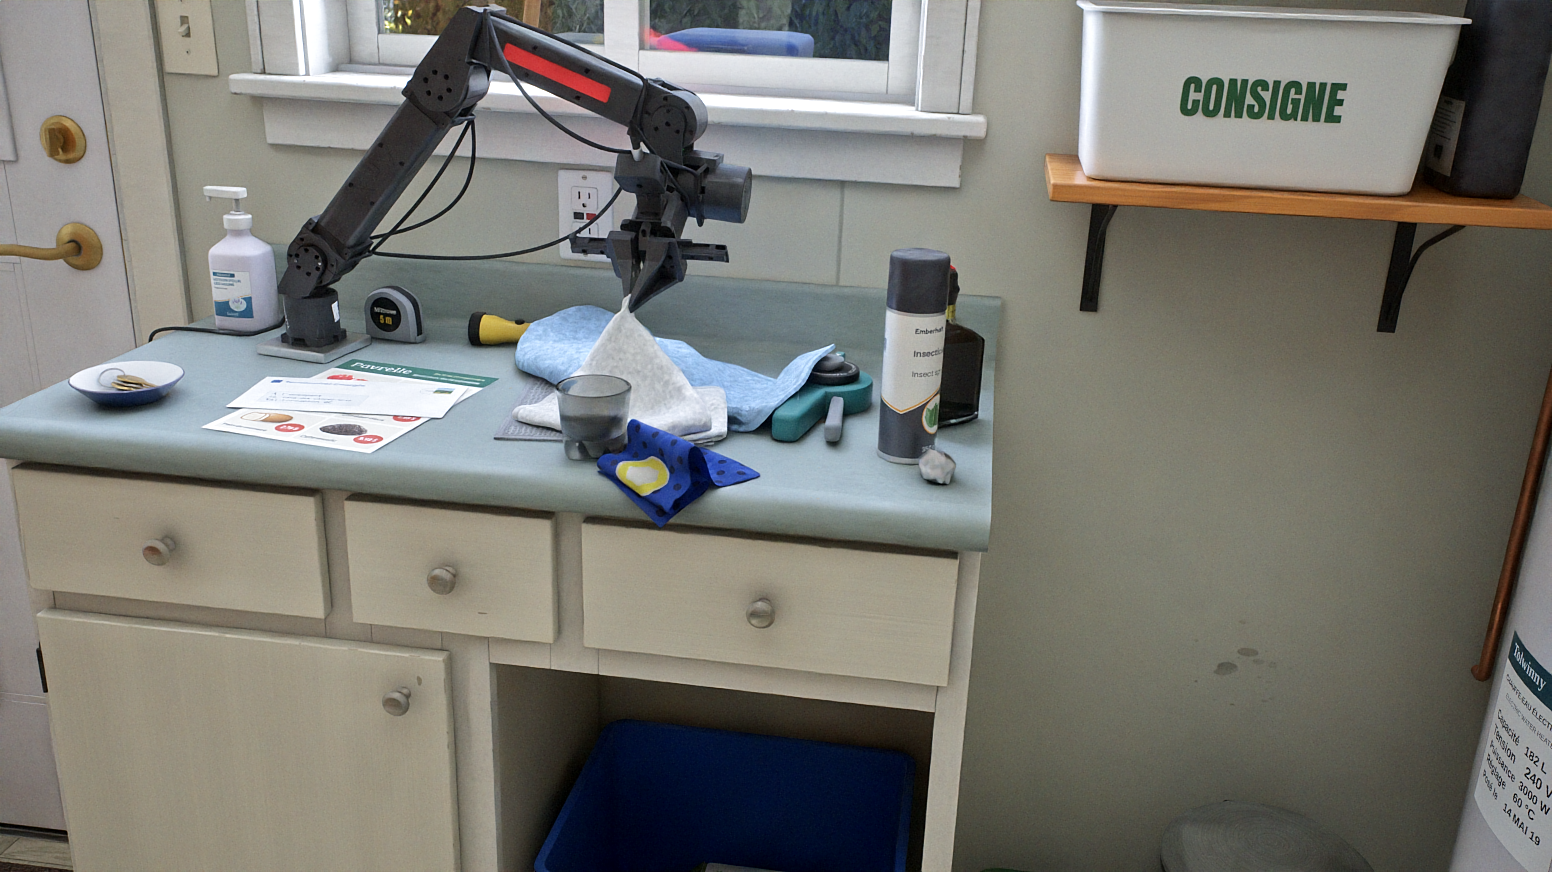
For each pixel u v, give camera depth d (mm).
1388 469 1635
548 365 1495
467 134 1656
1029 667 1797
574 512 1265
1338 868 1586
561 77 1439
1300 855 1595
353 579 1346
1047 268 1617
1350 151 1337
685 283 1673
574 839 1657
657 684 1885
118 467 1323
